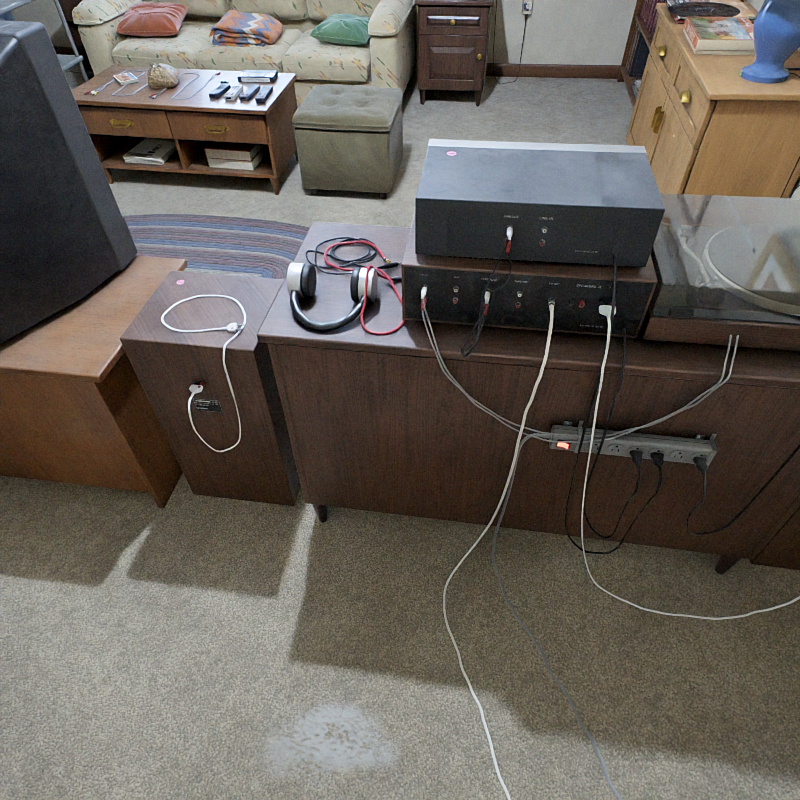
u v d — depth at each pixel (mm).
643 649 1425
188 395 1428
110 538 1666
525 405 1193
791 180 2220
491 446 1302
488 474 1377
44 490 1789
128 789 1246
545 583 1545
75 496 1771
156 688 1382
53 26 4635
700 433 1175
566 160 1097
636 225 988
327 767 1264
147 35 3710
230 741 1302
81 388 1377
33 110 1281
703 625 1465
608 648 1428
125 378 1473
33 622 1501
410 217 2931
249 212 2991
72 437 1531
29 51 1243
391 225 2878
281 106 2996
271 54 3519
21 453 1626
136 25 3663
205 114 2830
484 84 4262
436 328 1167
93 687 1389
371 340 1145
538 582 1549
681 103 2399
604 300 1071
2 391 1432
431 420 1270
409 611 1499
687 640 1438
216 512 1721
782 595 1518
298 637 1458
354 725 1316
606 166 1075
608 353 1105
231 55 3540
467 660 1413
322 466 1457
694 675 1383
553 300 1076
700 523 1386
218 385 1384
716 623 1468
